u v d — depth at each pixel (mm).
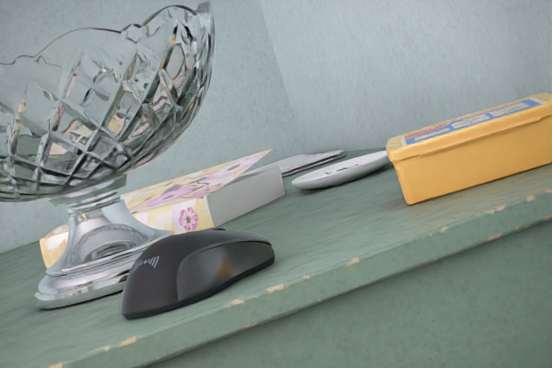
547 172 890
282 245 937
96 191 981
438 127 1010
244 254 839
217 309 758
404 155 930
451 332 809
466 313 812
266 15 1822
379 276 784
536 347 825
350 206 1044
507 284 820
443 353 808
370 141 1605
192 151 1806
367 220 930
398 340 800
